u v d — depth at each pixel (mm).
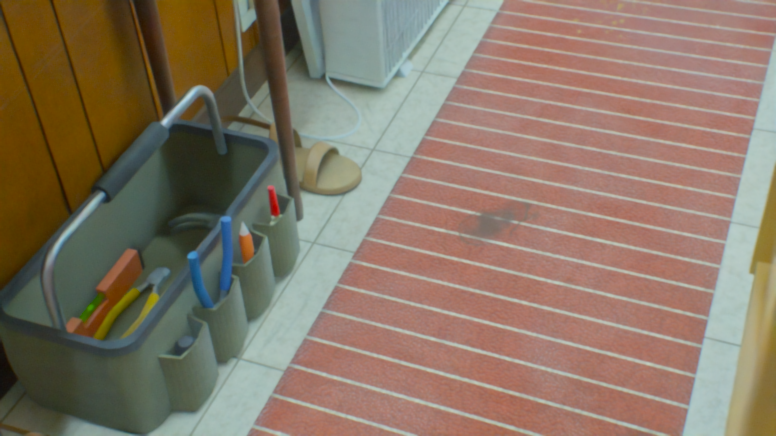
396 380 1321
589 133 1676
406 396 1301
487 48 1875
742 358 727
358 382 1321
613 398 1284
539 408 1278
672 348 1339
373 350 1359
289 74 1857
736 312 1387
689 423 1260
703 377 1310
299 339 1388
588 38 1881
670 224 1509
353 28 1714
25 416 1320
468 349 1353
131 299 1435
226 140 1477
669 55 1827
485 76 1811
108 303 1418
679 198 1550
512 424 1262
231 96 1731
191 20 1588
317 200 1597
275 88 1403
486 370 1326
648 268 1446
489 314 1396
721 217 1515
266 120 1735
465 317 1394
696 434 1249
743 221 1516
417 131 1714
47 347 1223
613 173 1600
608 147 1647
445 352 1351
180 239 1532
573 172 1606
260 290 1392
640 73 1792
